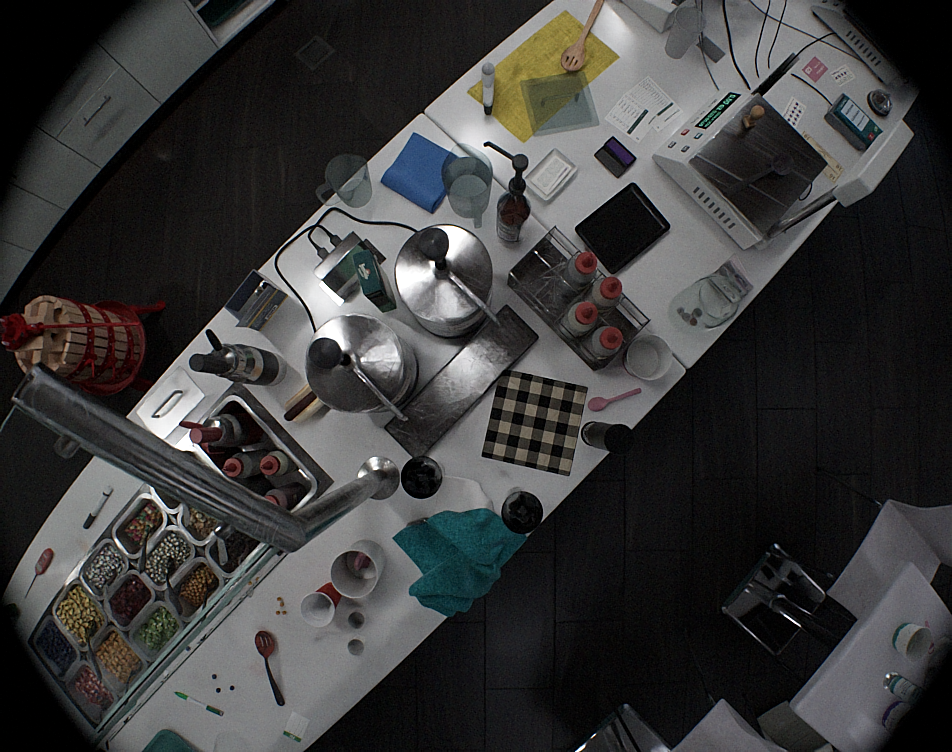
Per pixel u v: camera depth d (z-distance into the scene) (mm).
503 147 1127
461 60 2039
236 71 2039
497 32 2044
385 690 1944
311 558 1094
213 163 2023
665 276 1116
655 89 1133
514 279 1111
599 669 1948
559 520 1970
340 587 1004
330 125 2028
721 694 1943
